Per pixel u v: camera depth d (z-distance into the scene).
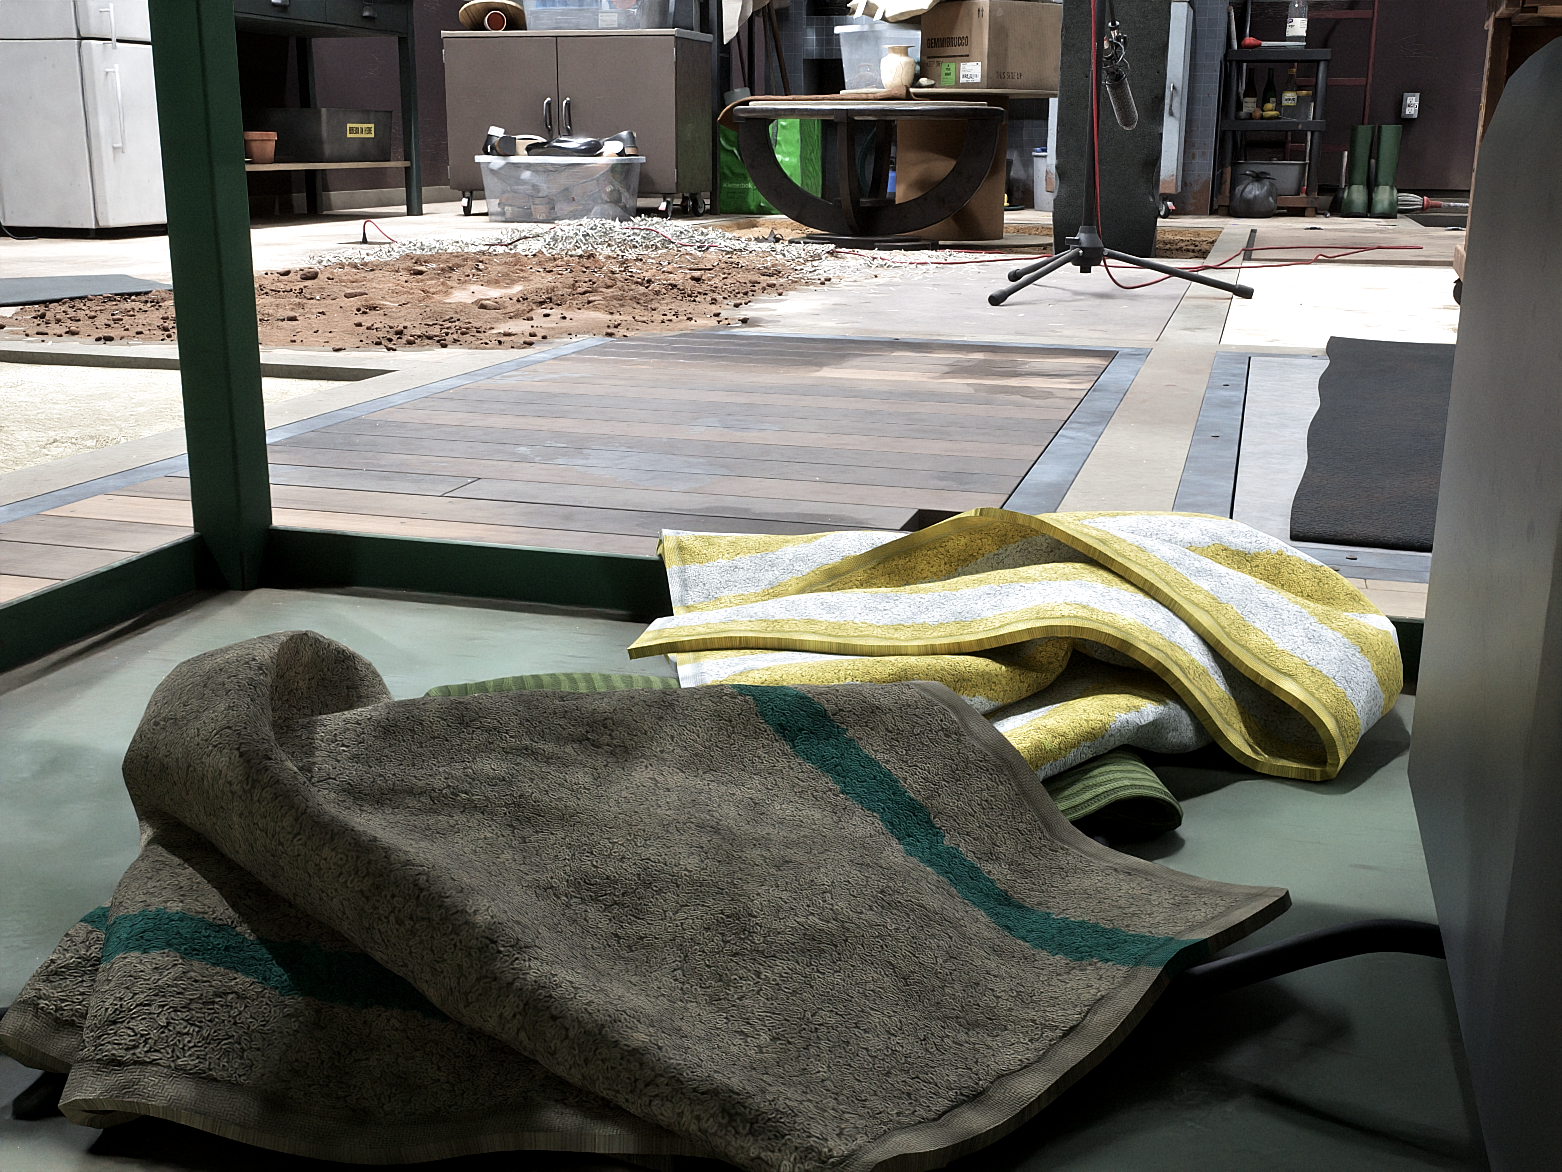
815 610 0.561
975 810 0.437
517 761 0.416
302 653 0.444
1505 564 0.291
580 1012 0.326
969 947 0.381
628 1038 0.321
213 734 0.380
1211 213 7.603
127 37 5.061
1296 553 0.600
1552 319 0.265
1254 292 3.635
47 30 4.951
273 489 1.539
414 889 0.345
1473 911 0.295
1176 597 0.544
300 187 6.926
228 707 0.386
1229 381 2.283
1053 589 0.543
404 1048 0.340
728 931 0.365
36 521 1.405
